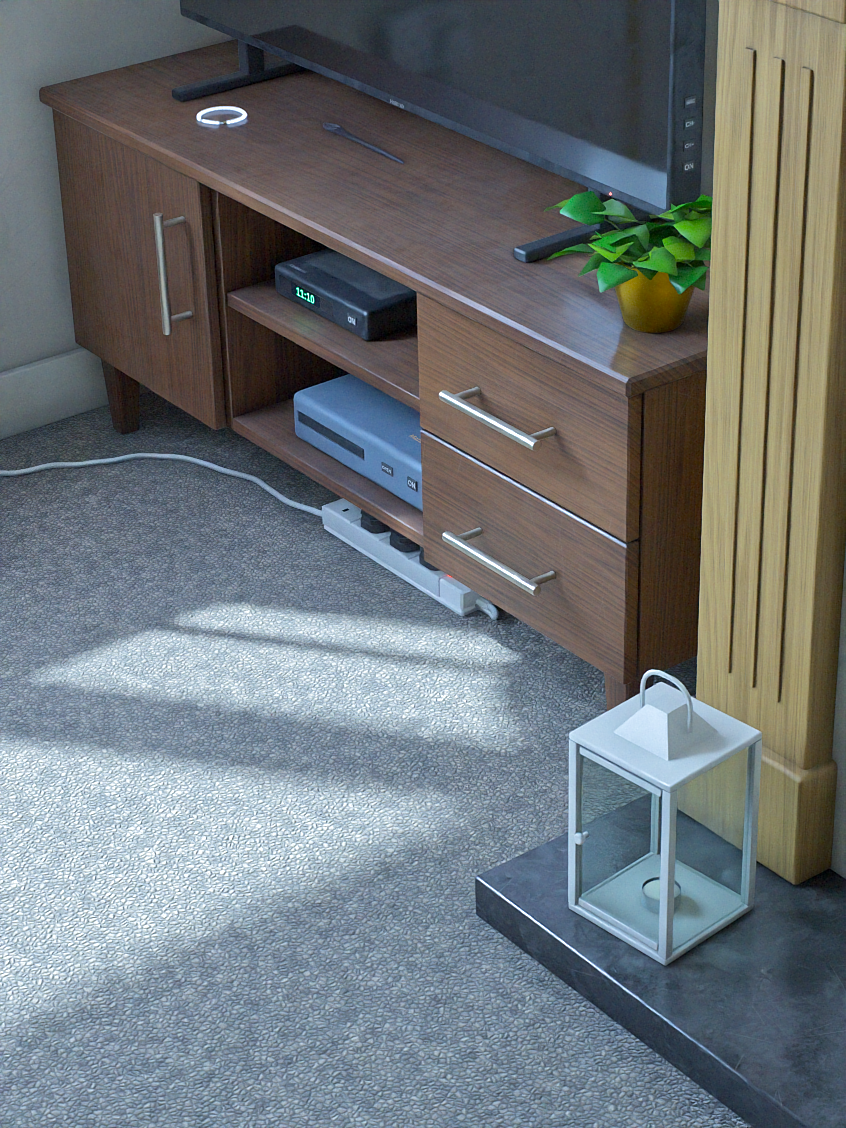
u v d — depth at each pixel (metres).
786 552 2.416
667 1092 2.367
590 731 2.430
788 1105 2.273
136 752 2.886
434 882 2.659
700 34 2.656
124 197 3.296
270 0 3.232
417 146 3.138
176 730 2.924
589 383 2.614
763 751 2.533
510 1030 2.449
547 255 2.819
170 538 3.324
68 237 3.461
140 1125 2.346
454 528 2.909
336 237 2.895
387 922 2.601
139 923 2.610
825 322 2.273
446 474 2.886
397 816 2.764
